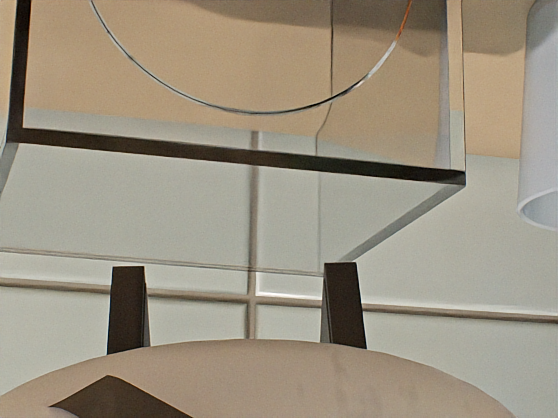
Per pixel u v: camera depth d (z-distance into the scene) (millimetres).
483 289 470
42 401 147
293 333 448
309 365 146
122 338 168
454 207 474
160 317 438
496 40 375
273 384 143
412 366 152
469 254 472
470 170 479
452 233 472
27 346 425
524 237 479
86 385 146
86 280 436
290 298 453
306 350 149
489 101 422
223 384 143
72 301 432
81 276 435
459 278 469
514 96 418
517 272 475
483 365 463
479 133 452
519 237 478
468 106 427
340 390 143
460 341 463
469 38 374
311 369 145
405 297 462
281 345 149
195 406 140
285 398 141
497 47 380
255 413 139
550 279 477
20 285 431
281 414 139
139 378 145
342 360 148
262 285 450
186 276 444
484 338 465
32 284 433
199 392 142
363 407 142
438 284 466
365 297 458
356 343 168
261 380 143
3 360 423
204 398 141
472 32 370
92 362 151
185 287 443
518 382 464
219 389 142
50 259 434
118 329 170
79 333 431
